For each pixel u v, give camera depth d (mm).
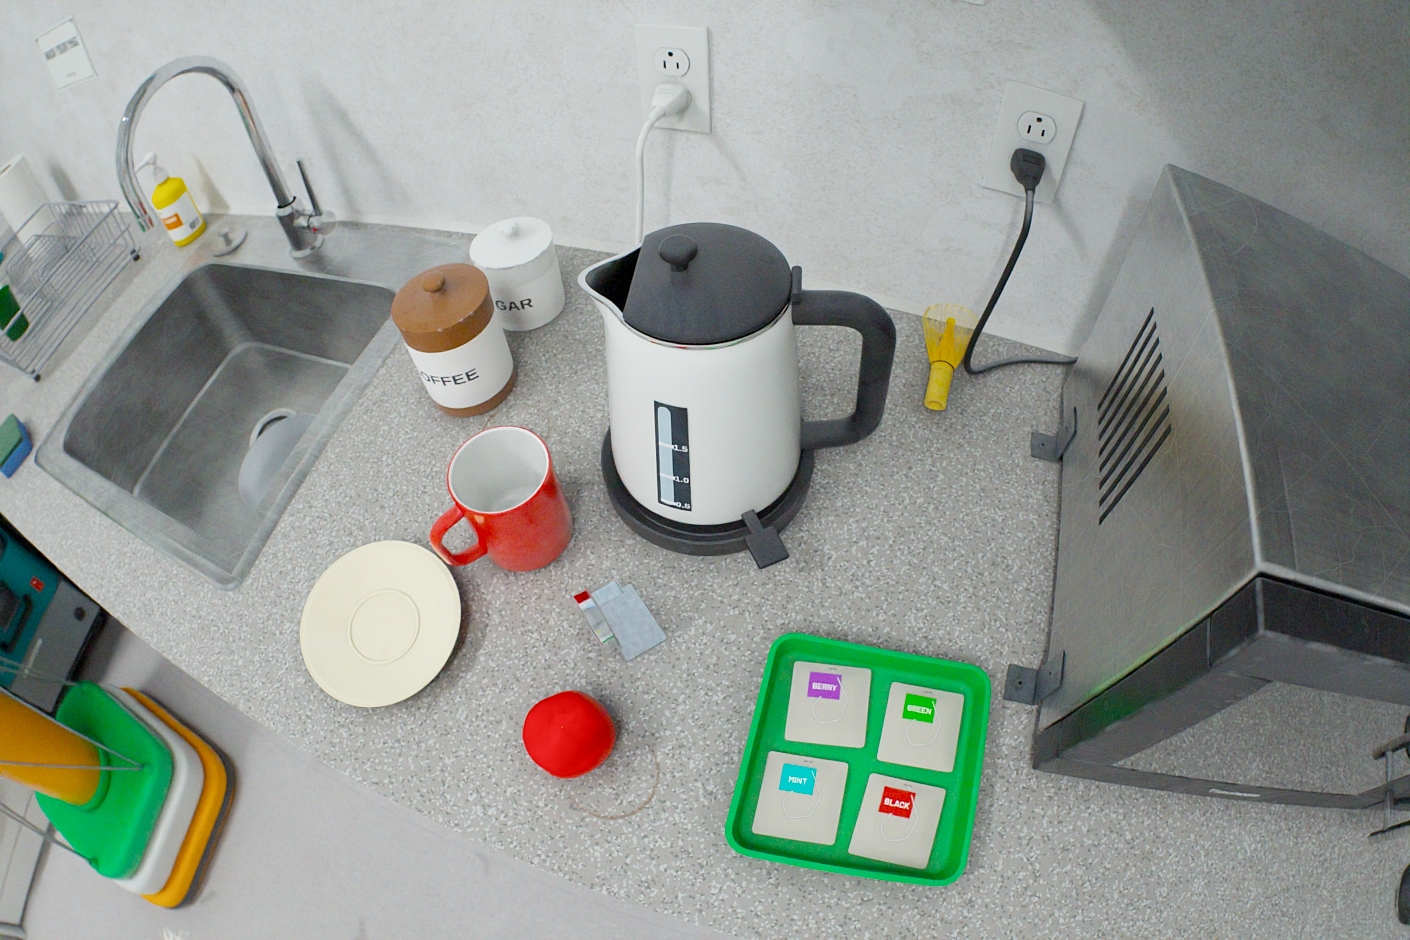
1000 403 657
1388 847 350
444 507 609
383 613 544
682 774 476
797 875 431
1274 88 376
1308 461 265
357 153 784
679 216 739
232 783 1238
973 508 592
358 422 669
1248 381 295
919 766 465
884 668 511
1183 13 371
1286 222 388
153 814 1014
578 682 518
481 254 664
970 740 472
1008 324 706
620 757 484
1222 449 295
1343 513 247
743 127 623
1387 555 231
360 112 724
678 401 454
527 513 505
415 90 680
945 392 639
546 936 1123
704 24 541
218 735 1328
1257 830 399
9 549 1086
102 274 861
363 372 704
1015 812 443
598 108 649
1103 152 506
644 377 451
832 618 541
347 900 1138
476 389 638
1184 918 371
